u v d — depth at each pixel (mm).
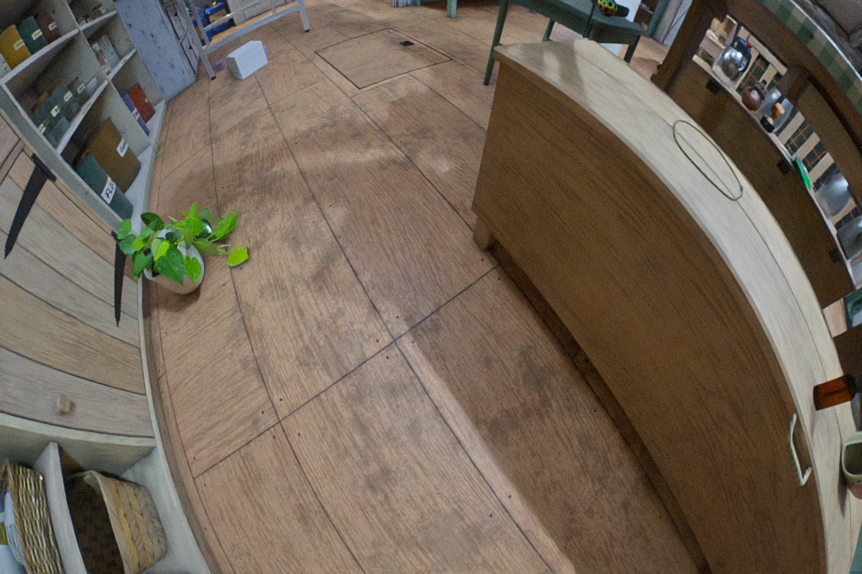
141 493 311
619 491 458
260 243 695
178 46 997
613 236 321
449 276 663
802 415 102
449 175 796
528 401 550
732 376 206
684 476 325
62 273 255
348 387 556
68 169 308
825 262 345
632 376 392
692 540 368
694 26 317
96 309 350
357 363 577
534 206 437
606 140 253
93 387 274
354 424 526
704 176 223
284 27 1566
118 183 694
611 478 472
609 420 526
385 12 1559
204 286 639
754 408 176
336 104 965
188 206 763
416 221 725
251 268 663
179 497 388
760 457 166
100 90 448
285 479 469
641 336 343
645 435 406
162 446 406
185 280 571
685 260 232
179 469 440
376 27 1387
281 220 726
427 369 576
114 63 619
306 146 857
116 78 746
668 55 433
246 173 813
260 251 684
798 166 370
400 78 1051
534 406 546
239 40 1578
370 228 714
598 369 476
